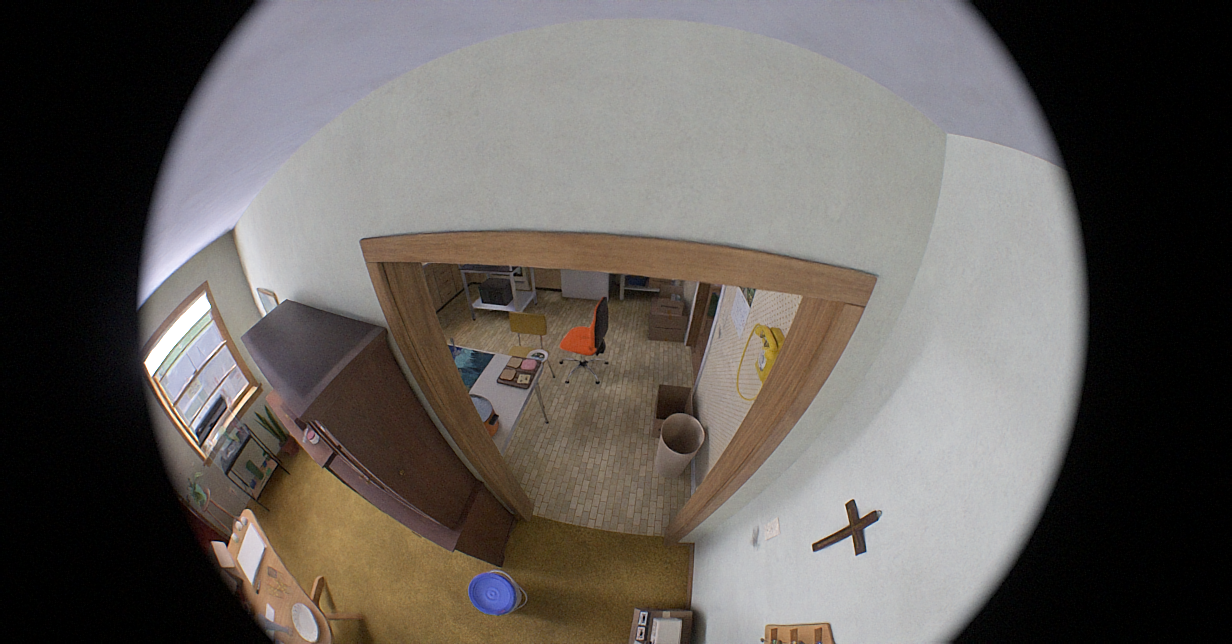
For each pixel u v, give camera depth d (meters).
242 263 0.844
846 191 0.302
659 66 0.268
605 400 2.701
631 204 0.385
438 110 0.324
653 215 0.389
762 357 1.029
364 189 0.416
